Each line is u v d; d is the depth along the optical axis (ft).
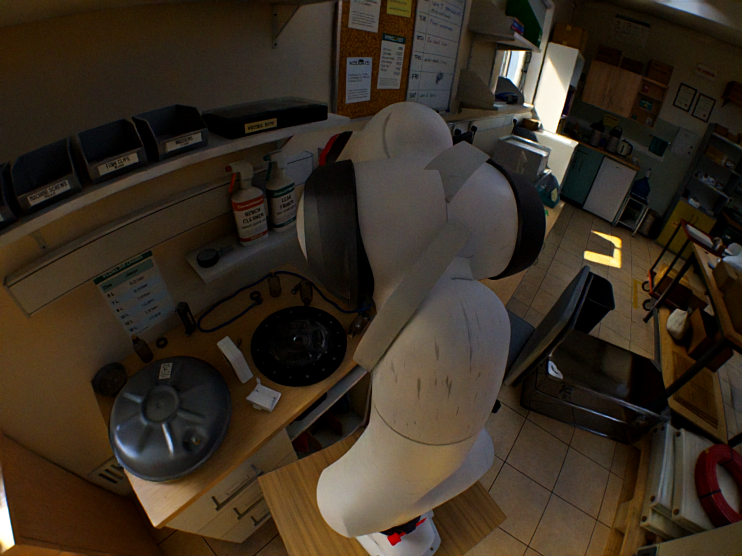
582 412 4.410
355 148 1.084
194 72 1.834
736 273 3.765
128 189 1.888
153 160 1.538
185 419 1.865
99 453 2.481
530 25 4.479
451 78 4.486
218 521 2.161
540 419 4.813
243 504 2.402
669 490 2.856
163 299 2.567
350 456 1.052
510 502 3.726
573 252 9.319
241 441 2.058
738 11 3.471
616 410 4.029
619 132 9.873
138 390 1.954
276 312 3.030
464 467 1.093
